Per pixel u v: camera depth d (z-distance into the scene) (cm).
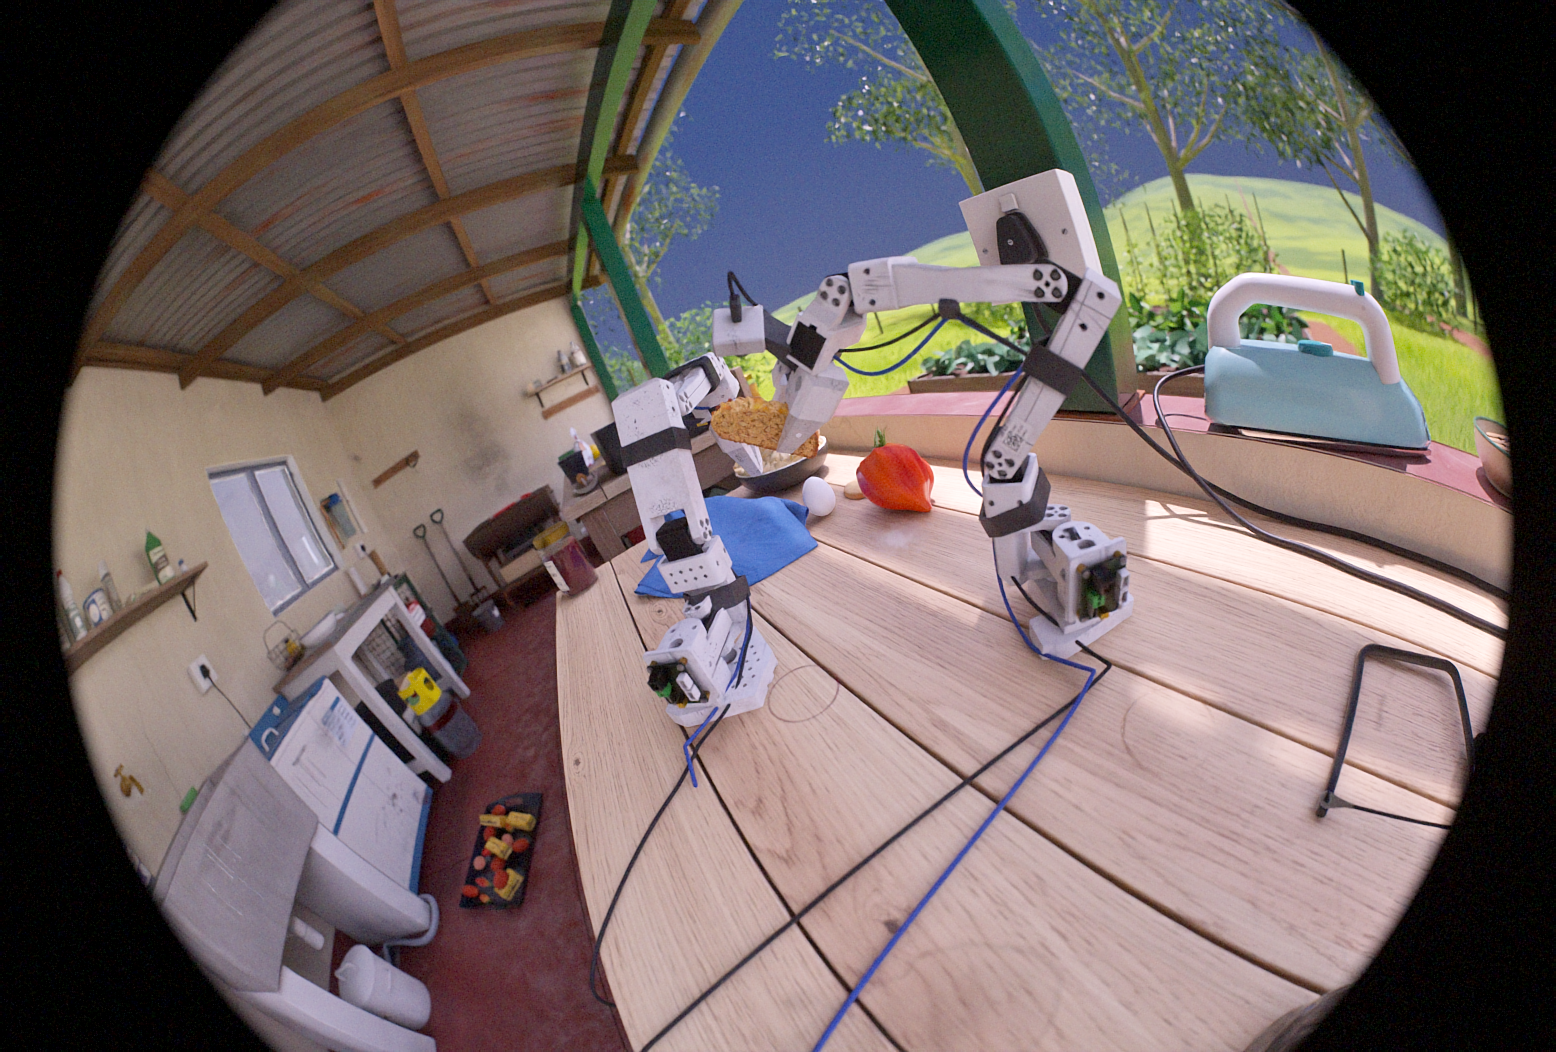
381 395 246.4
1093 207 28.6
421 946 61.0
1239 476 24.9
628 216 220.0
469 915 76.3
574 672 45.9
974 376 350.0
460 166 104.7
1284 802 7.9
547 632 250.5
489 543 283.0
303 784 62.6
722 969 14.2
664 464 33.2
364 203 84.7
